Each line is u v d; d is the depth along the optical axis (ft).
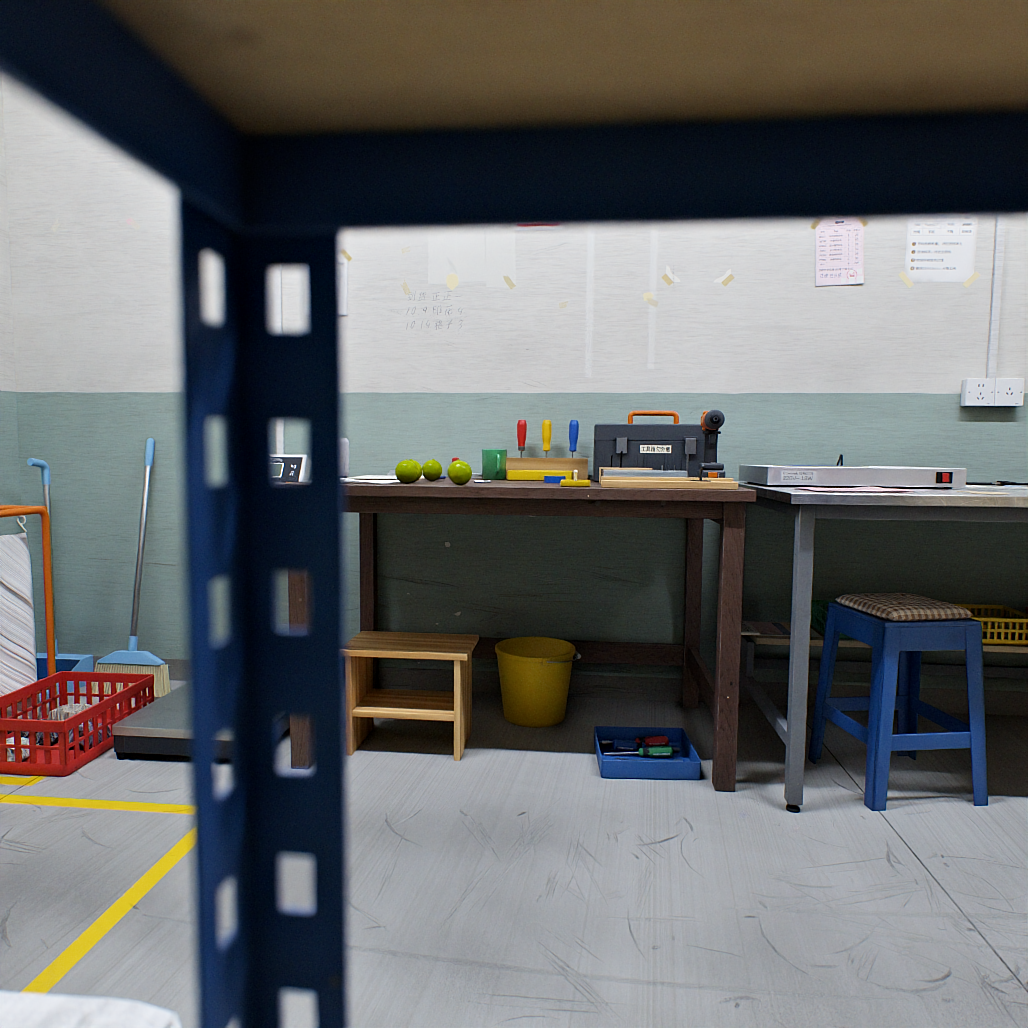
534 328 8.043
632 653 8.029
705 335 7.870
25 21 0.456
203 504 0.717
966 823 5.517
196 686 0.710
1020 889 4.677
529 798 5.853
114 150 0.557
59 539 8.796
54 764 6.142
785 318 7.776
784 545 7.963
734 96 0.664
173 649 8.763
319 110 0.699
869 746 5.776
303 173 0.748
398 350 8.211
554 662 7.212
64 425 8.675
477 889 4.623
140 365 8.523
